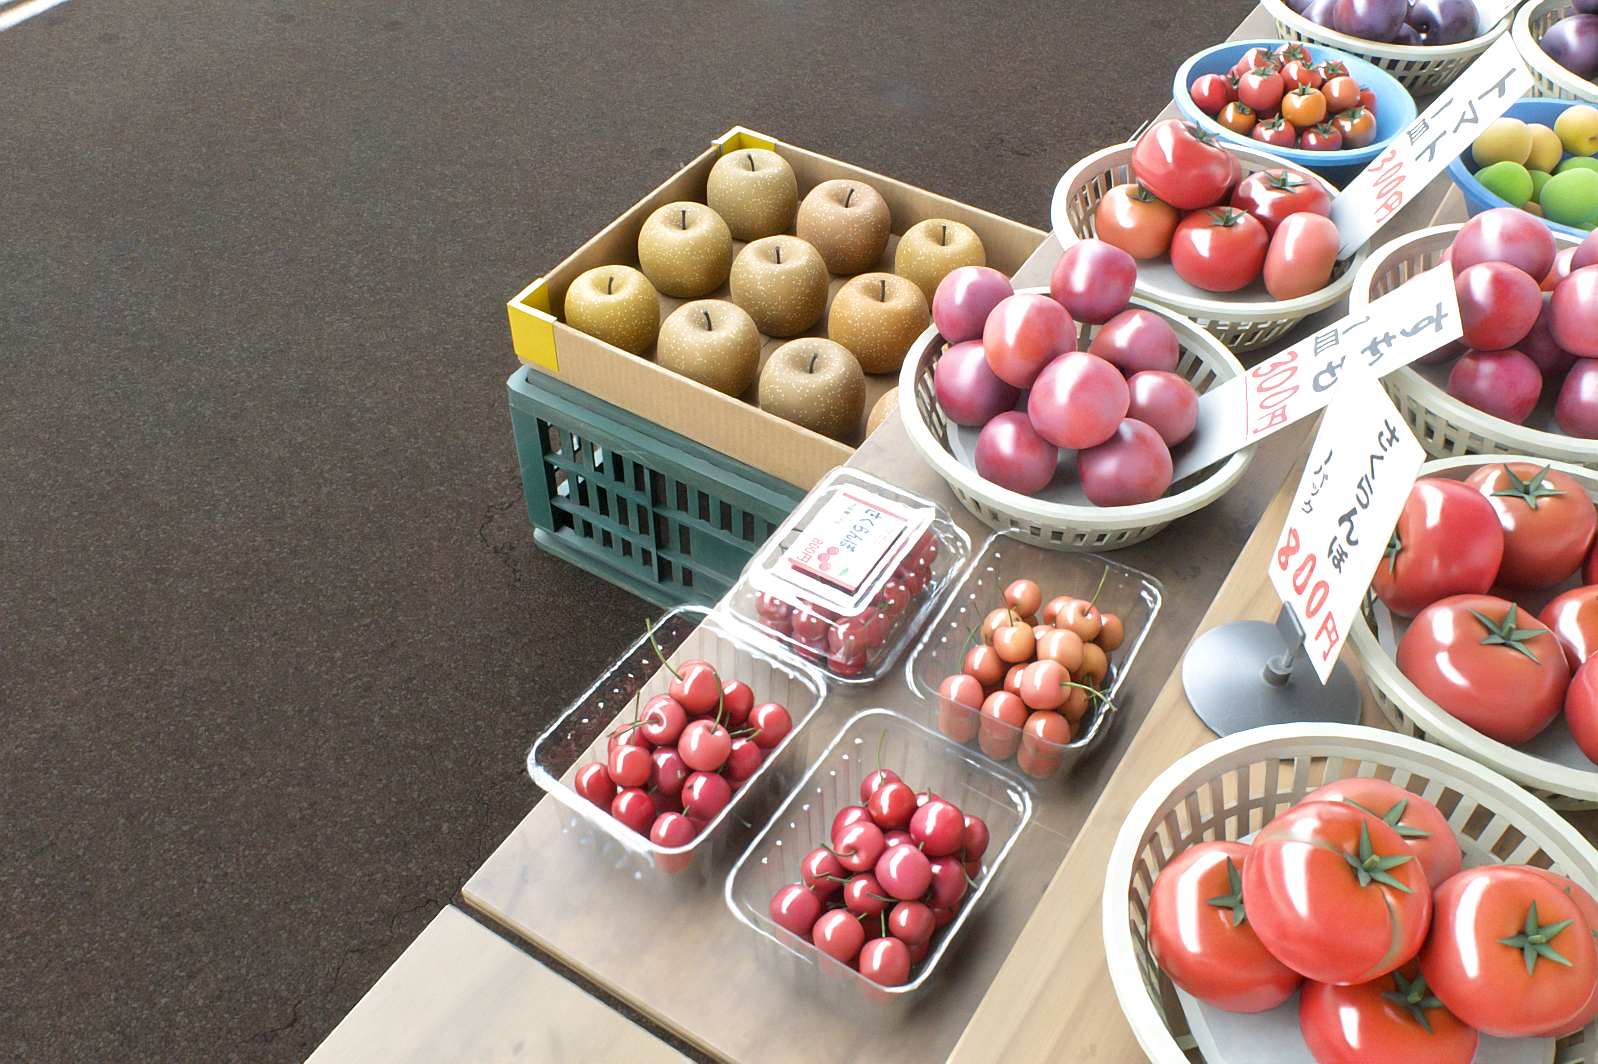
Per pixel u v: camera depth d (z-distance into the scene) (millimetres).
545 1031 621
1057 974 593
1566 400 765
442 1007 628
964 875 630
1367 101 1079
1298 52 1092
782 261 1188
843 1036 620
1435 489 661
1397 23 1129
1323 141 1048
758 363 1140
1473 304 755
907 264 1205
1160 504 766
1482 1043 544
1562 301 756
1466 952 487
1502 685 602
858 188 1251
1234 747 601
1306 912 489
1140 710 745
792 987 636
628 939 652
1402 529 665
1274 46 1145
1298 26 1162
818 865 629
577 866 678
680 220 1224
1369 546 586
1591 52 1029
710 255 1205
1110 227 957
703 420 1099
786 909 613
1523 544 674
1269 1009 538
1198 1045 567
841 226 1223
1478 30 1190
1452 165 934
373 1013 626
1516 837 640
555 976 639
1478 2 1210
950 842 627
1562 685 610
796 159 1320
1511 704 602
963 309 835
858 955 622
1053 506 766
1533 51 1035
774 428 1058
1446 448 818
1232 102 1071
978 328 840
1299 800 620
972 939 653
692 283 1216
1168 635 781
